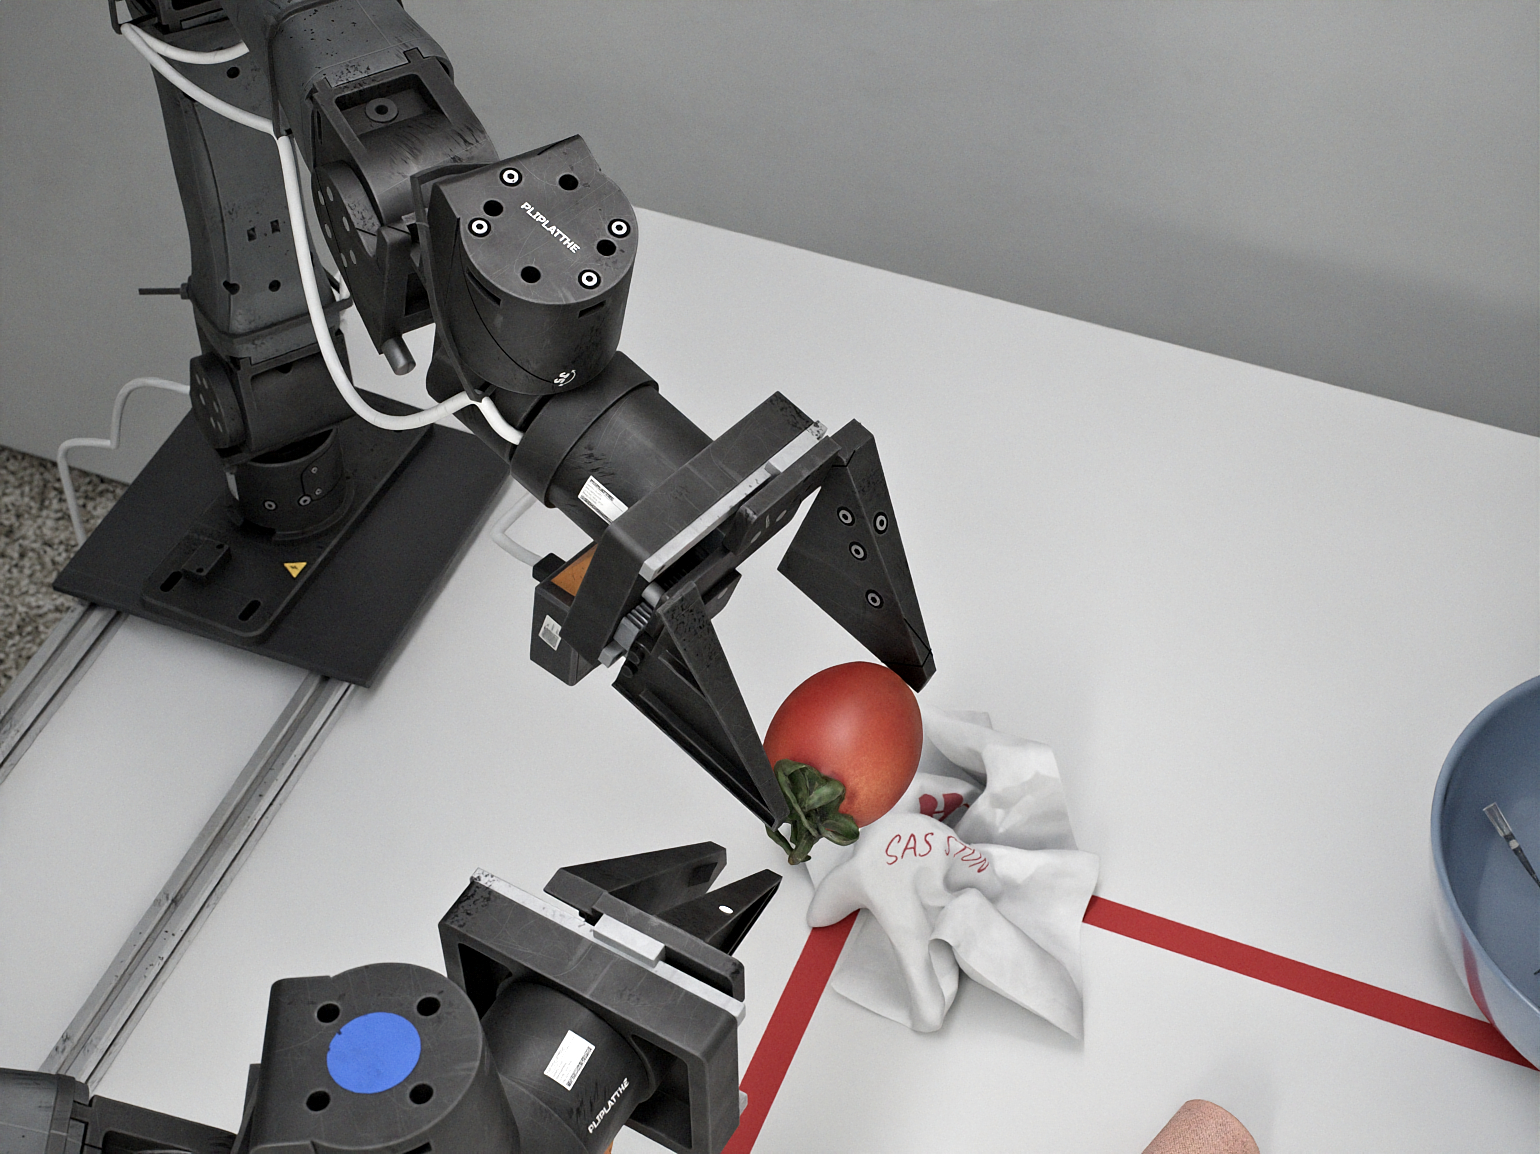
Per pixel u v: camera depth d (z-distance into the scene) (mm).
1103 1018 1214
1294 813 1299
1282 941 1245
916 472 1465
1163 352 1537
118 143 2149
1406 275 1761
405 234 907
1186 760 1322
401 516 1398
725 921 834
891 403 1504
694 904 839
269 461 1342
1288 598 1401
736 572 945
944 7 1750
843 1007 1216
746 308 1560
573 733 1329
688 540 890
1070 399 1508
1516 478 1467
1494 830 1271
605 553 890
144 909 1250
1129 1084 1189
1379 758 1324
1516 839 1275
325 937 1240
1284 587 1406
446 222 871
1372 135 1694
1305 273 1791
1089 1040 1205
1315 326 1819
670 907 880
